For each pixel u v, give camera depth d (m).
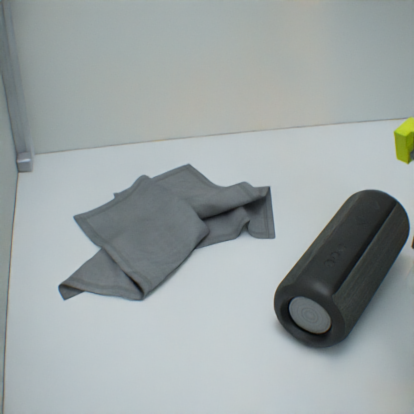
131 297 0.629
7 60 0.734
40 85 0.778
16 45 0.738
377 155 0.827
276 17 0.779
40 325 0.603
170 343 0.587
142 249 0.681
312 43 0.809
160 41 0.773
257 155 0.827
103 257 0.666
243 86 0.830
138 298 0.628
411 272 0.450
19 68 0.753
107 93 0.802
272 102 0.852
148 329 0.600
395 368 0.558
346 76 0.846
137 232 0.693
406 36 0.823
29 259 0.676
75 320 0.608
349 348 0.578
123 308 0.621
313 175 0.792
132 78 0.796
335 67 0.835
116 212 0.732
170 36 0.771
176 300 0.629
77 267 0.666
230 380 0.553
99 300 0.629
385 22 0.806
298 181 0.782
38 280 0.651
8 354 0.573
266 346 0.583
